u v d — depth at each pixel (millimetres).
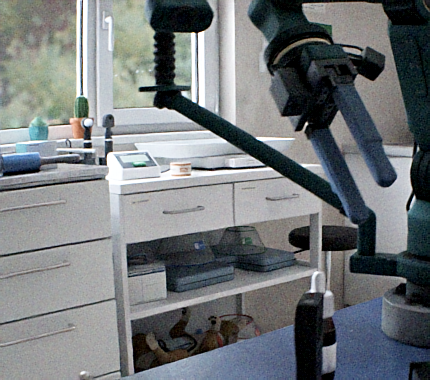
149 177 1950
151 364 2194
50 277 1657
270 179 2214
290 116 595
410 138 3547
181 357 2159
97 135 2364
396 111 3422
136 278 1998
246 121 2721
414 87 765
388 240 3080
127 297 1905
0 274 1556
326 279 2813
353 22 3078
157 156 2192
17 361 1624
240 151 2246
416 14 704
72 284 1705
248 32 2642
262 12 625
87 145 2048
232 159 2161
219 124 919
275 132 2844
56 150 1759
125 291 1897
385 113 3358
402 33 739
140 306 2001
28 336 1637
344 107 549
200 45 2605
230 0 2573
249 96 2708
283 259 2459
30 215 1588
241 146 918
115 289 1923
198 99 2667
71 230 1677
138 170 1924
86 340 1762
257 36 2679
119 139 2280
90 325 1763
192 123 2652
